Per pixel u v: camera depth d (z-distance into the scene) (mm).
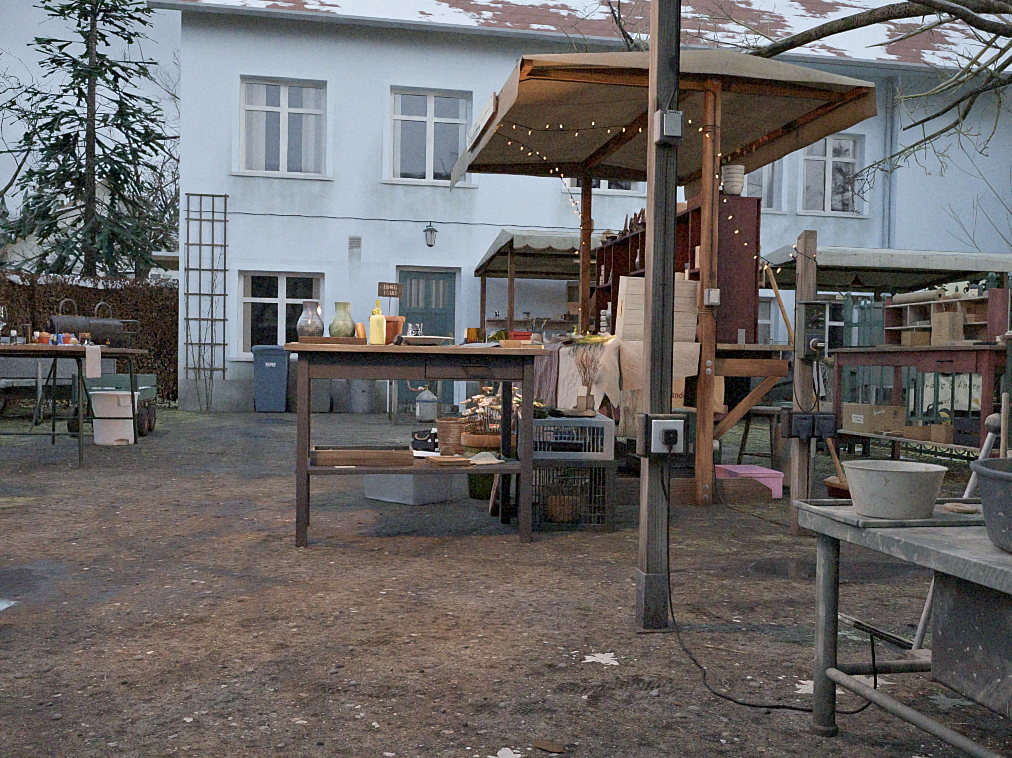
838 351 7048
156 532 3680
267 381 12022
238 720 1787
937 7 6066
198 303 12318
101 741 1679
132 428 7389
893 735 1771
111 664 2100
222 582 2887
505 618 2536
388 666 2120
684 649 2277
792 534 3888
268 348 11938
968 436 5742
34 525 3799
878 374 8783
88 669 2063
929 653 1880
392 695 1936
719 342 4747
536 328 12944
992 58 6707
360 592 2793
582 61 4344
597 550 3490
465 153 6099
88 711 1819
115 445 7245
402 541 3598
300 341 3443
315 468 3498
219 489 4939
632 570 3159
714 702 1928
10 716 1787
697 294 4719
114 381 7947
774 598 2809
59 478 5268
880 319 8770
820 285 13853
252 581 2907
